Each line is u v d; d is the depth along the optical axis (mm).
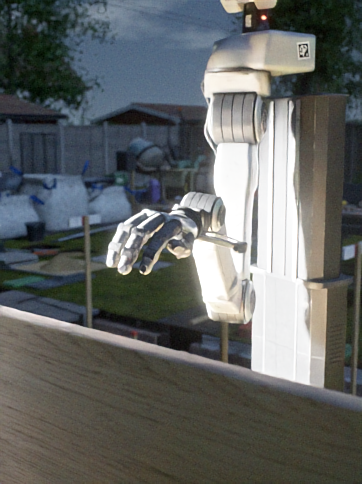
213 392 477
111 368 542
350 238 9348
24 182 10233
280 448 446
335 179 1480
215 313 1433
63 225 10108
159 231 941
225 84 1400
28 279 6633
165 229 947
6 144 15635
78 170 17518
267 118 1576
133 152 11732
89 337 555
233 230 1424
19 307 5657
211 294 1330
